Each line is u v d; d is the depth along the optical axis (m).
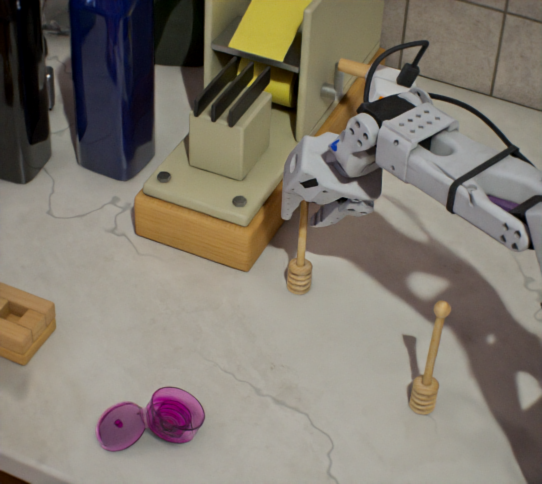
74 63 1.075
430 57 1.272
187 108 1.231
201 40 1.266
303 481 0.882
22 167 1.114
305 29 1.019
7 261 1.049
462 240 1.092
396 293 1.036
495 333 1.004
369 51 1.211
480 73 1.257
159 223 1.056
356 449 0.906
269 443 0.908
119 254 1.061
